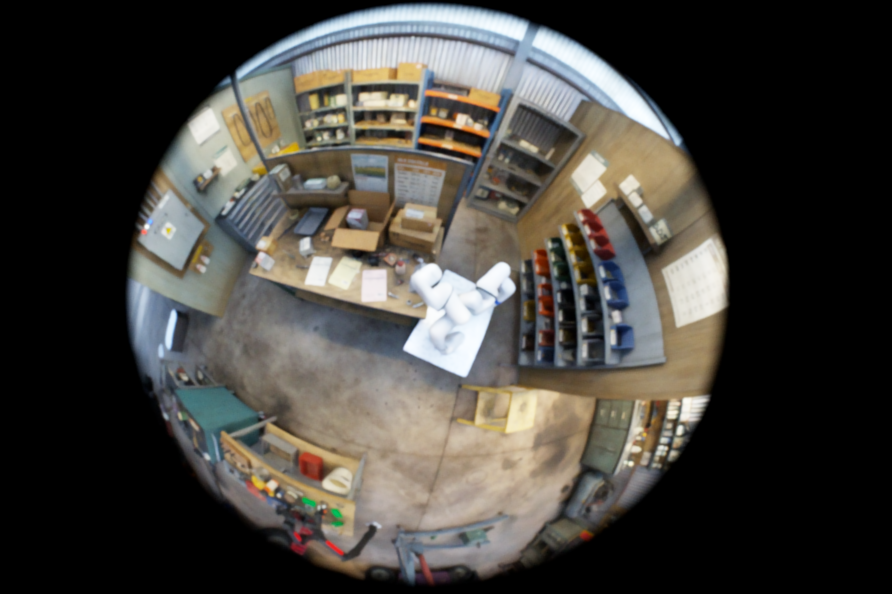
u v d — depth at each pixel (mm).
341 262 1037
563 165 1328
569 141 1108
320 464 892
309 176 848
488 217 2592
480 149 1877
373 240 948
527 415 1202
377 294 1003
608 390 635
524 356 1566
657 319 395
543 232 1881
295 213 1132
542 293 1509
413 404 1536
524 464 1318
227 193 953
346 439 1271
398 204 1098
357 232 937
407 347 1099
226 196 959
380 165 794
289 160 681
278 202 1713
